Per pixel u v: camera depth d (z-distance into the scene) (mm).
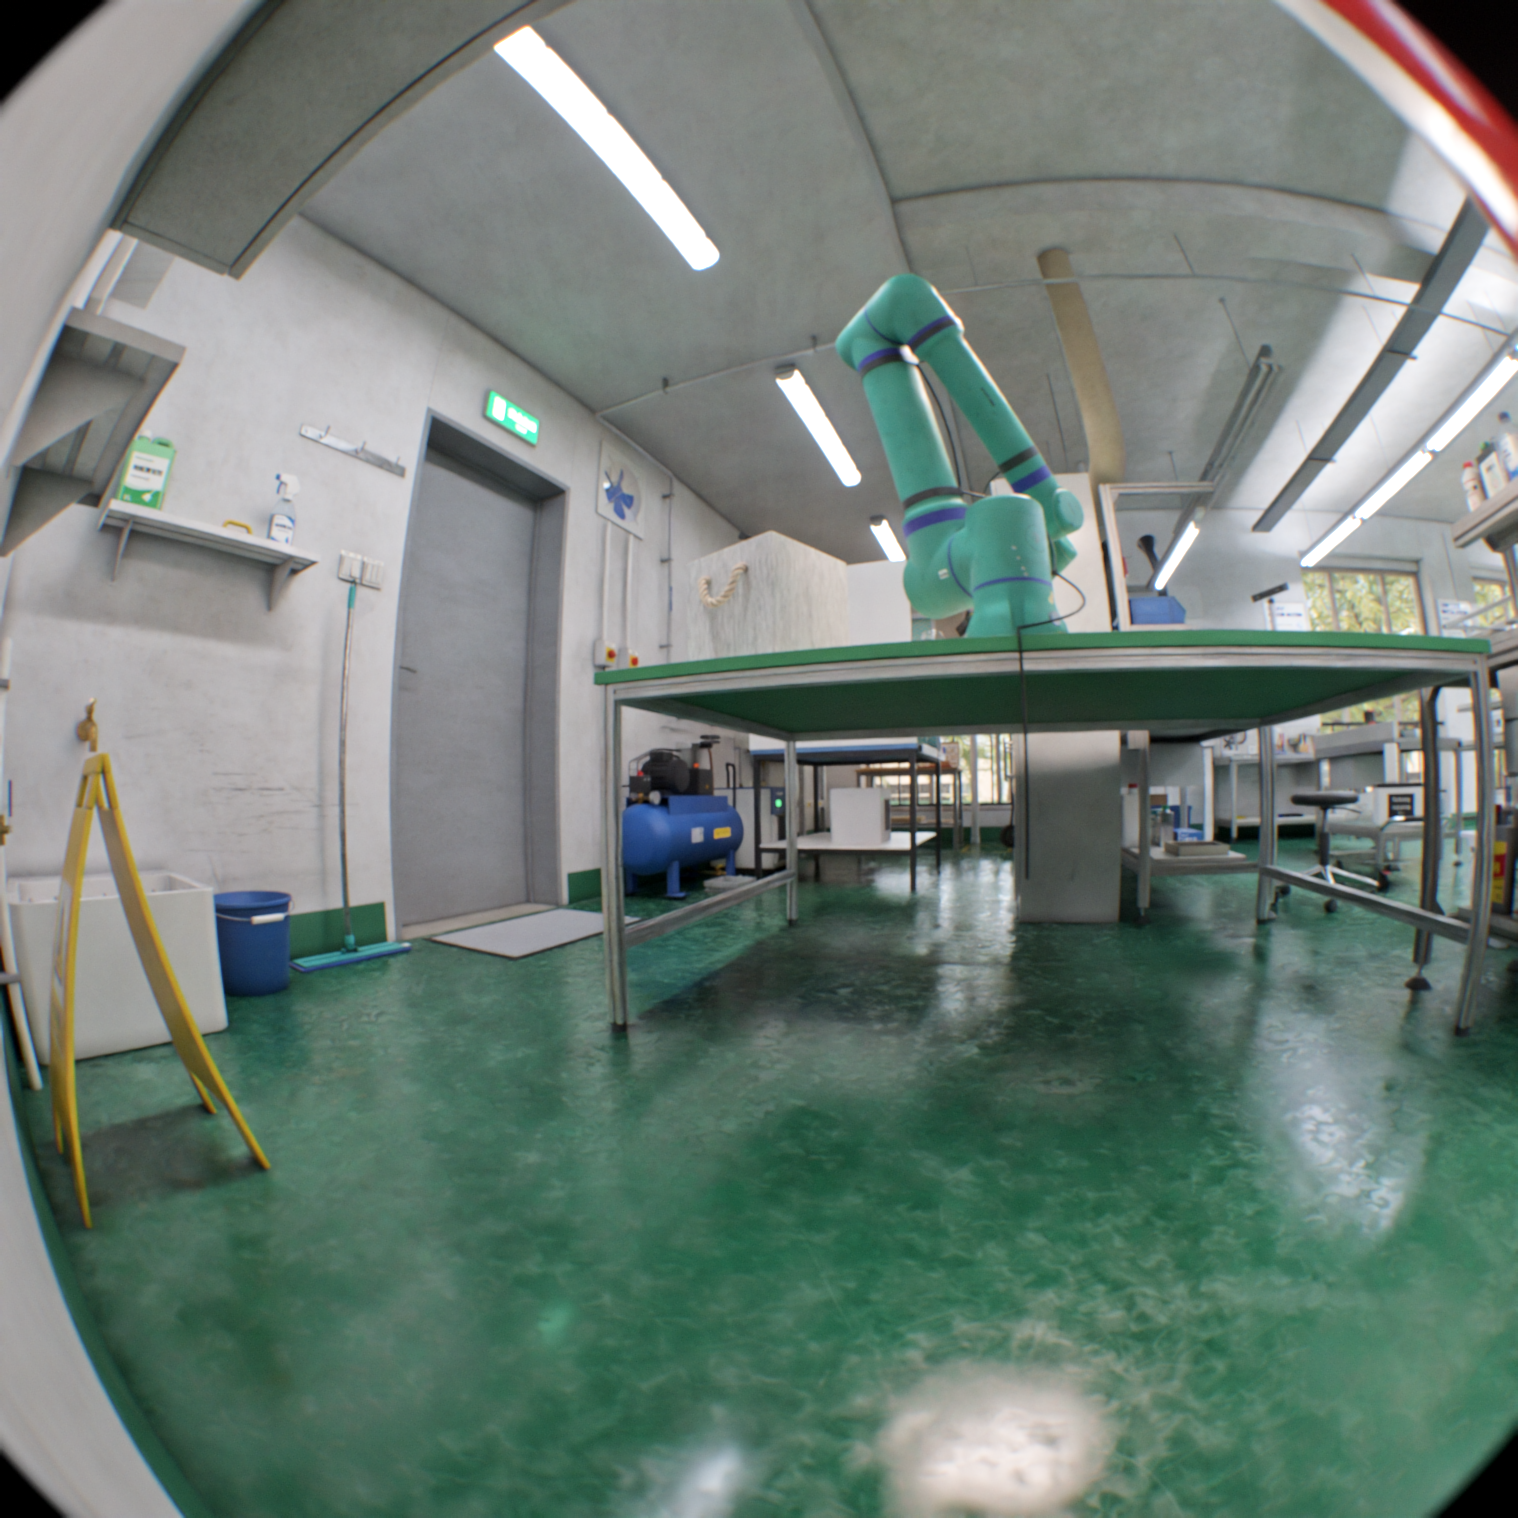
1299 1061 796
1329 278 1725
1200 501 2036
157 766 1224
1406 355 1682
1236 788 4880
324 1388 285
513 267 1882
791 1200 686
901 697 1551
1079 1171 669
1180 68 945
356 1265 467
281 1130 700
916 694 1501
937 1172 724
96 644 1031
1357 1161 475
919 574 1254
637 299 2182
